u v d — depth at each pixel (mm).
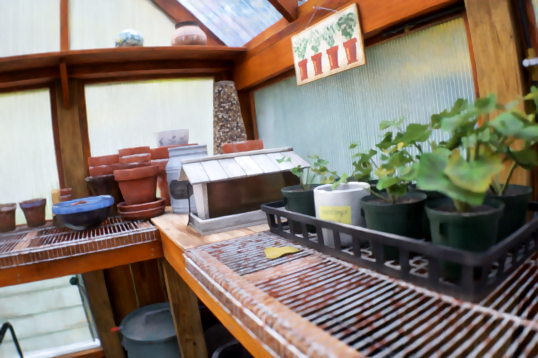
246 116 1526
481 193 289
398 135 523
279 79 1264
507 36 473
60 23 1158
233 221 789
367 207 471
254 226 801
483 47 521
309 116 1165
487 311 284
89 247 845
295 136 1262
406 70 770
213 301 555
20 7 1124
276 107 1350
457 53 634
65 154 1207
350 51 829
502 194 422
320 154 1143
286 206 702
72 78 1202
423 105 745
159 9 1412
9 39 1118
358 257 475
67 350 1263
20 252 752
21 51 1148
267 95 1398
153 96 1429
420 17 664
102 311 1289
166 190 1238
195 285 651
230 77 1522
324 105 1083
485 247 337
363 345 831
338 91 1011
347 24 818
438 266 344
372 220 471
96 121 1320
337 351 290
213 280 511
